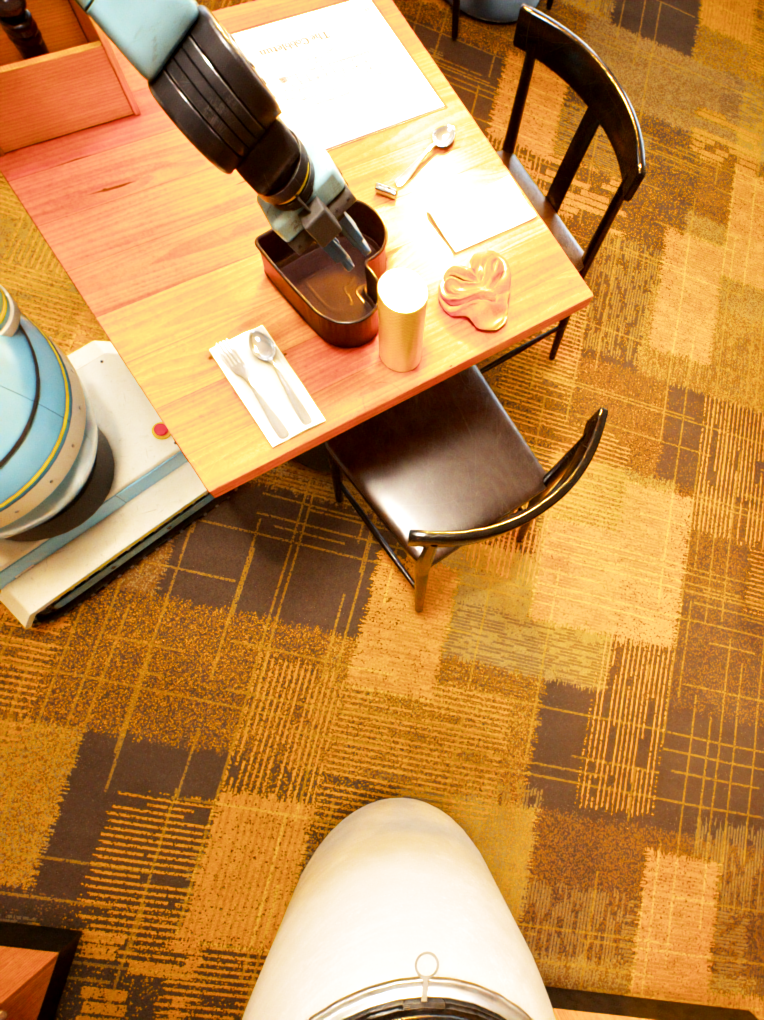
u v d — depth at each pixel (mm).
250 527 1516
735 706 1730
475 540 884
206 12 391
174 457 1318
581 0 2113
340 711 1482
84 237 825
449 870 882
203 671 1428
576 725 1612
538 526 1696
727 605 1786
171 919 1320
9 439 874
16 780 1303
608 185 1984
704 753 1680
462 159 991
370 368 885
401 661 1538
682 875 1600
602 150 2006
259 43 943
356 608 1538
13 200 1535
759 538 1857
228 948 1334
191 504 1395
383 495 1136
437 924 698
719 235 2052
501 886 1490
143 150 868
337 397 865
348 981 608
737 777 1689
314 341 873
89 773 1337
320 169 520
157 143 875
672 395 1884
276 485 1551
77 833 1310
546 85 2004
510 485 1198
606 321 1880
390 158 960
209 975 1316
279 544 1524
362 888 797
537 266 985
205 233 866
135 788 1351
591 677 1647
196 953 1318
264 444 828
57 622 1378
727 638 1765
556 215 1353
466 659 1578
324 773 1447
